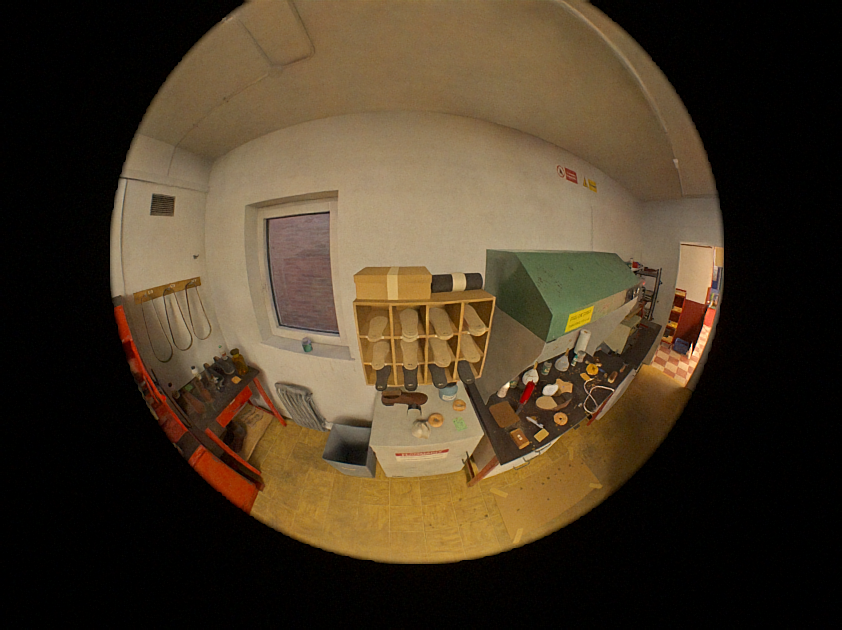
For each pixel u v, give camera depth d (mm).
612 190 958
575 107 432
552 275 528
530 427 466
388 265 857
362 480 507
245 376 658
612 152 602
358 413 965
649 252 991
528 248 915
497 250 767
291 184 759
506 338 643
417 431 549
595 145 645
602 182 934
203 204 640
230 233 737
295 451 587
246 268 779
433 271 879
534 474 377
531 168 862
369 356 645
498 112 702
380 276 598
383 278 600
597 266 585
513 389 777
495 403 700
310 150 746
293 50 215
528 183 871
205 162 546
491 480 464
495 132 819
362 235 830
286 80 356
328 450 559
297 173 755
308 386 905
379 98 646
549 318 409
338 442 711
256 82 268
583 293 454
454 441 496
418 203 835
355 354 898
